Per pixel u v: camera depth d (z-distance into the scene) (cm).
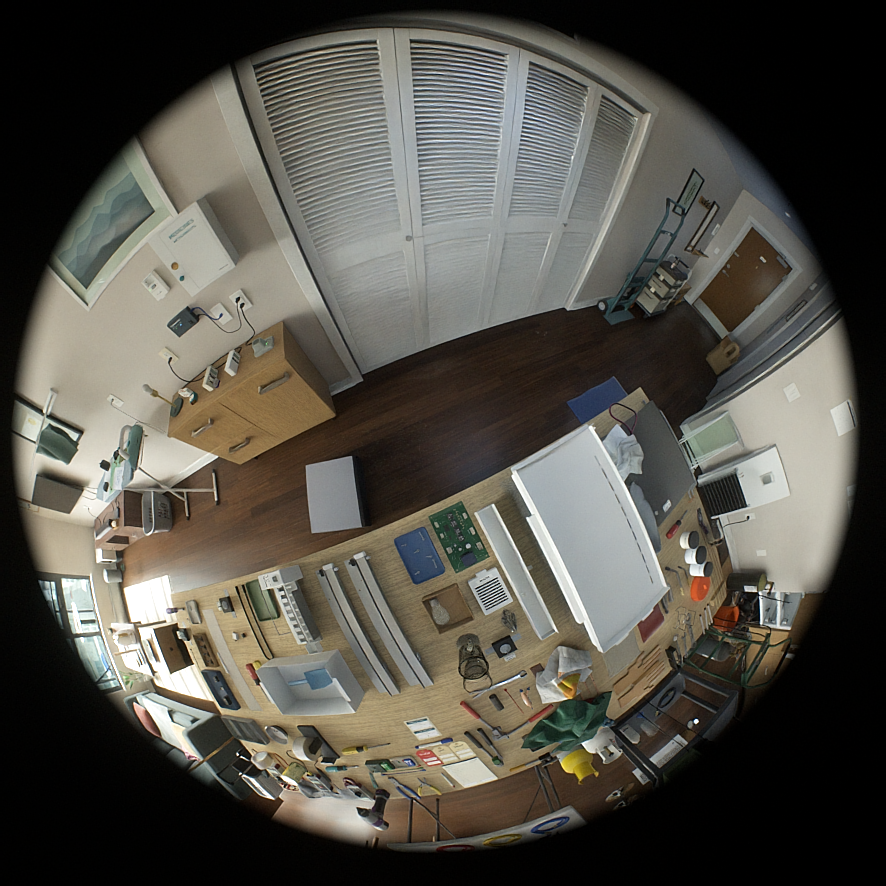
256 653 45.7
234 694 34.9
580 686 40.3
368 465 153.1
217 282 63.5
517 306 181.7
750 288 112.0
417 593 57.4
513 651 47.1
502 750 31.0
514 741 32.7
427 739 35.2
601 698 34.4
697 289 211.7
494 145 57.5
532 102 33.6
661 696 52.4
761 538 67.8
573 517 48.0
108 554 84.5
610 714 31.3
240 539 132.3
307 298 97.0
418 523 65.0
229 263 54.5
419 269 116.1
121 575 94.0
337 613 54.4
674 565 52.6
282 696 36.0
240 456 132.2
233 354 86.8
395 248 98.2
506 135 51.6
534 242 122.9
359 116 33.5
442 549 62.1
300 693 40.7
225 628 47.8
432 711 40.9
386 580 58.9
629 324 203.6
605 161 62.5
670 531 56.2
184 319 63.0
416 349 180.8
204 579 116.5
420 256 108.3
